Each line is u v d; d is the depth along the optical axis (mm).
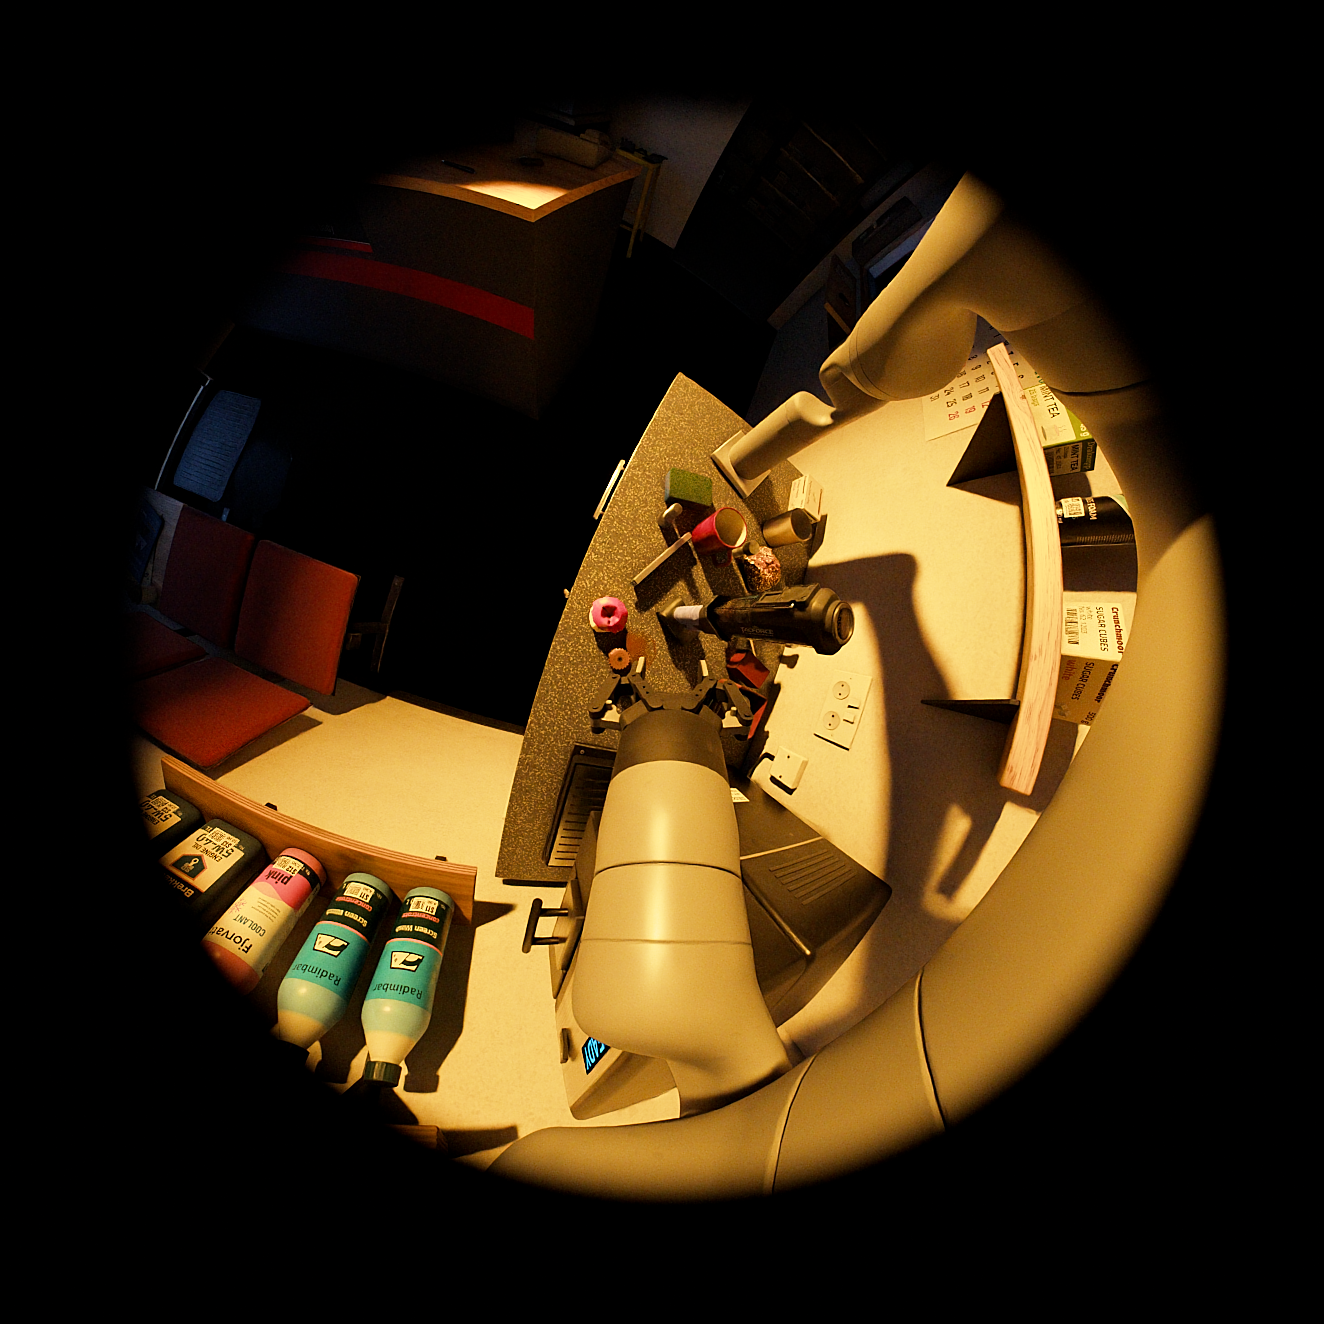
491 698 1116
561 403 1063
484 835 514
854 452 587
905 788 309
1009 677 227
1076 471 128
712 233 1174
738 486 519
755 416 1304
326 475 628
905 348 82
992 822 191
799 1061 172
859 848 328
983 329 231
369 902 182
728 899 73
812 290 1071
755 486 534
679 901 67
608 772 433
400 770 549
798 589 207
